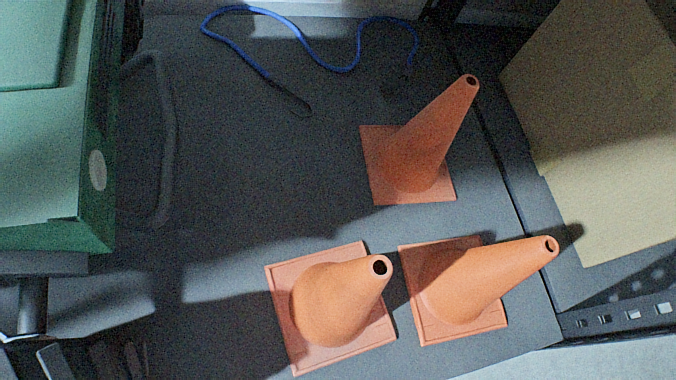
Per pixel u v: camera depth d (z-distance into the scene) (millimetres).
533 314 487
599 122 483
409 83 612
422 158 469
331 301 333
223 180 469
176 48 538
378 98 583
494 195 555
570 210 549
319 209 482
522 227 558
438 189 532
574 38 505
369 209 498
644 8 407
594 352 560
